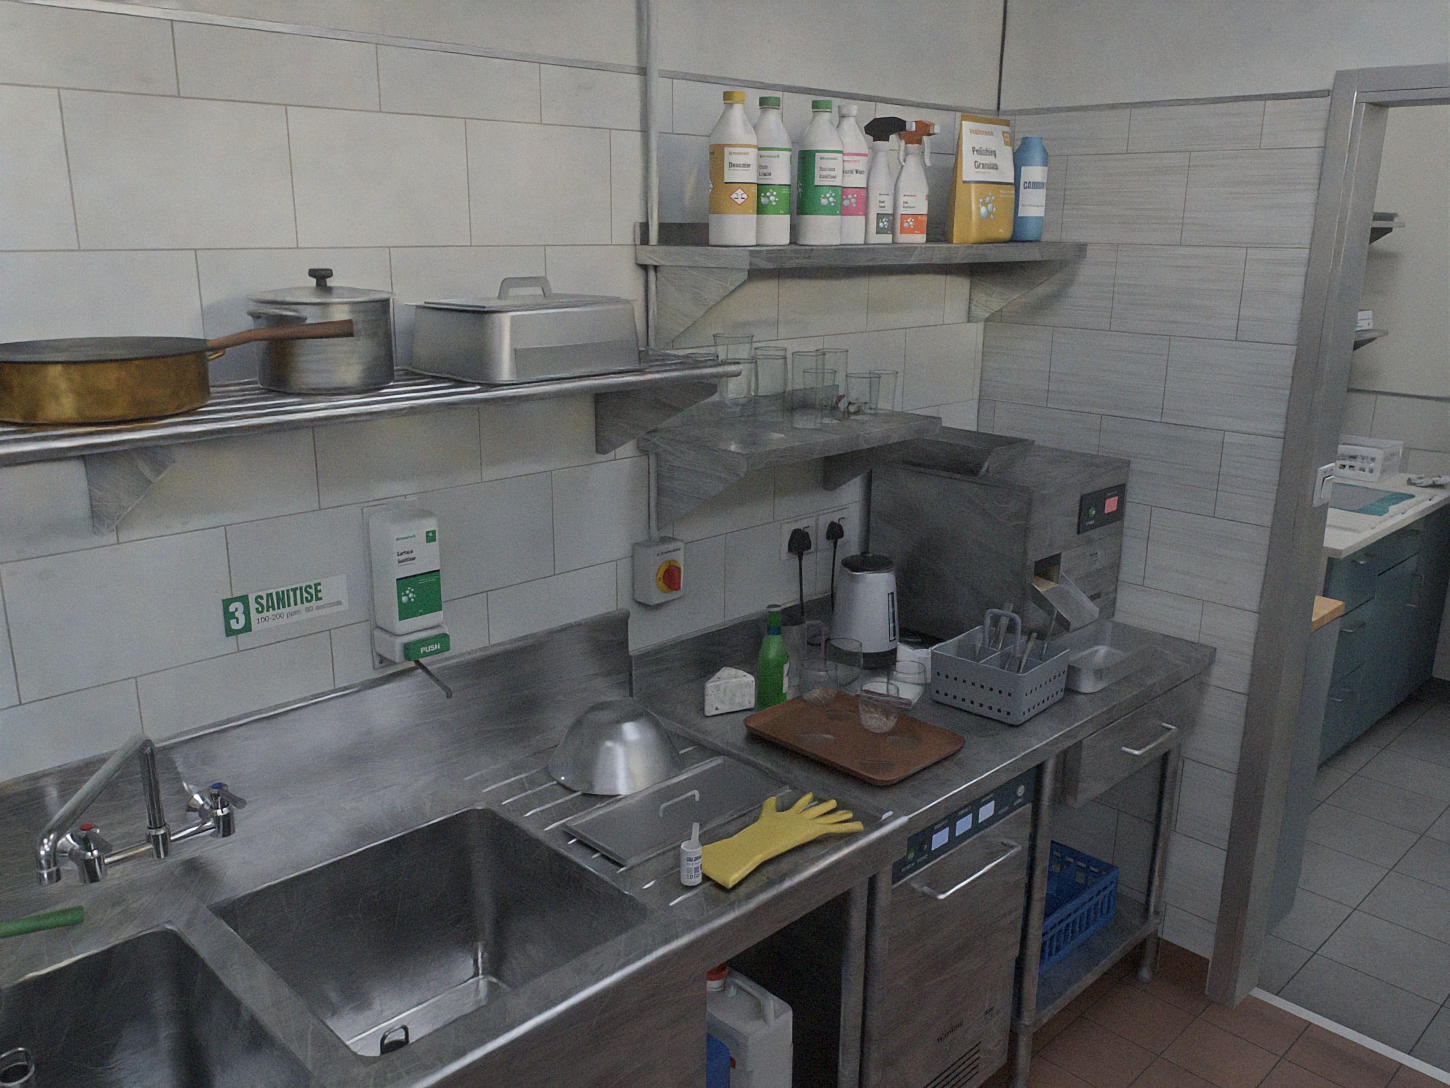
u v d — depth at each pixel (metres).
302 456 1.834
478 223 1.969
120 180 1.578
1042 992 2.643
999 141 2.637
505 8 1.932
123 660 1.705
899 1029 2.205
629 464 2.306
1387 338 4.677
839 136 2.202
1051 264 2.806
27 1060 1.442
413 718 2.048
